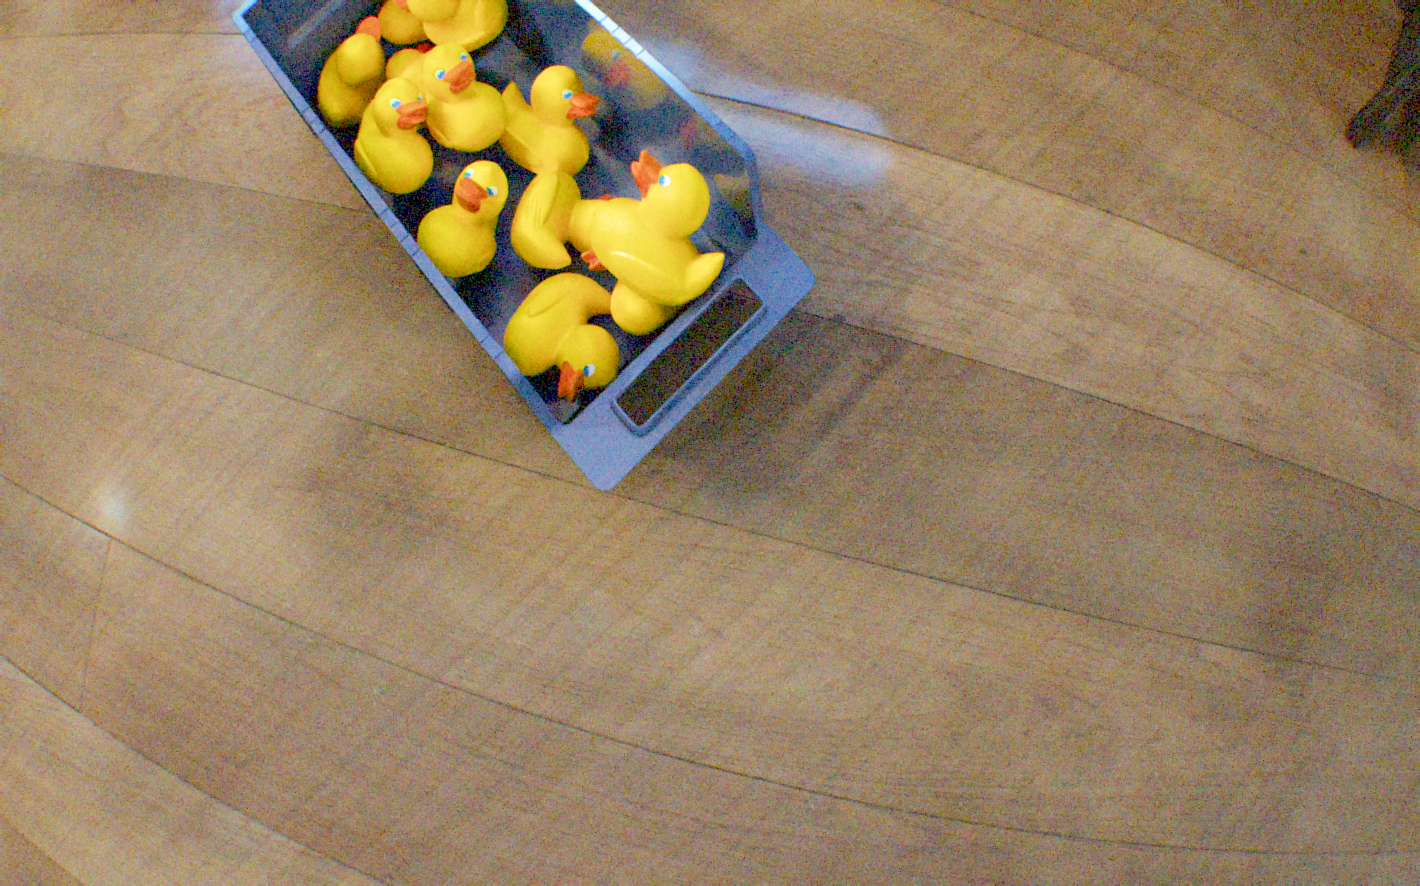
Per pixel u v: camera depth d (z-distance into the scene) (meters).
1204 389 0.685
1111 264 0.712
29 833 0.610
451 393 0.699
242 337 0.715
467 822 0.623
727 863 0.614
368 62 0.685
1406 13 0.706
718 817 0.622
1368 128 0.703
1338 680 0.620
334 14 0.693
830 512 0.672
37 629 0.658
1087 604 0.650
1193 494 0.666
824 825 0.619
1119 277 0.710
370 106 0.681
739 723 0.638
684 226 0.573
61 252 0.747
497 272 0.718
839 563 0.662
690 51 0.765
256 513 0.680
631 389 0.696
